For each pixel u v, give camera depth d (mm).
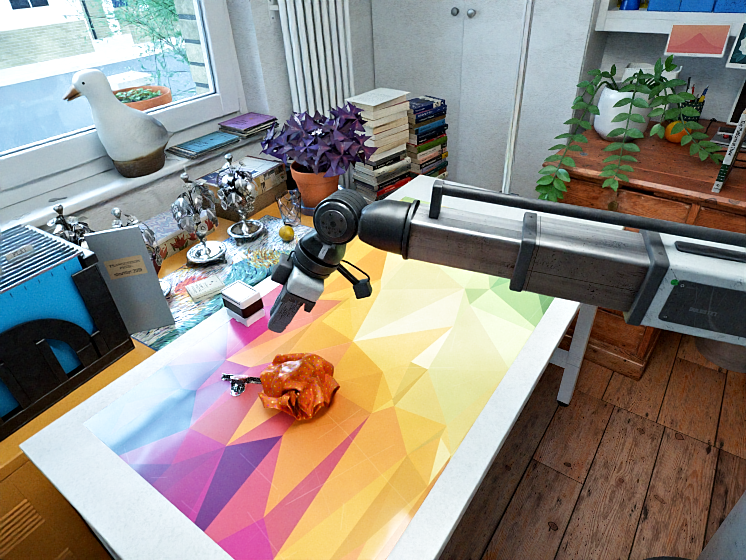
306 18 1819
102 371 1092
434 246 623
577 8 1743
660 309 563
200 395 860
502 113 2086
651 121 1886
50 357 981
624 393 1741
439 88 2223
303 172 1651
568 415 1673
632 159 1451
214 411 828
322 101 2167
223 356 940
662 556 1241
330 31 2003
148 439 787
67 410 1002
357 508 673
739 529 786
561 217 1335
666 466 1498
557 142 2023
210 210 1370
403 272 1149
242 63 1889
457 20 2021
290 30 1778
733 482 1444
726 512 1372
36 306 941
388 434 772
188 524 667
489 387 843
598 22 1797
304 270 690
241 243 1539
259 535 649
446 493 686
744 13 1553
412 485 698
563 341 1915
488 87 2061
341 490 697
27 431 962
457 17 2015
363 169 1864
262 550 632
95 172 1586
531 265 588
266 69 1861
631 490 1439
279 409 825
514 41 1913
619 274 561
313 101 1965
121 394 872
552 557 1295
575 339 1531
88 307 1022
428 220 616
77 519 1074
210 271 1412
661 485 1447
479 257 613
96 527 670
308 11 1802
